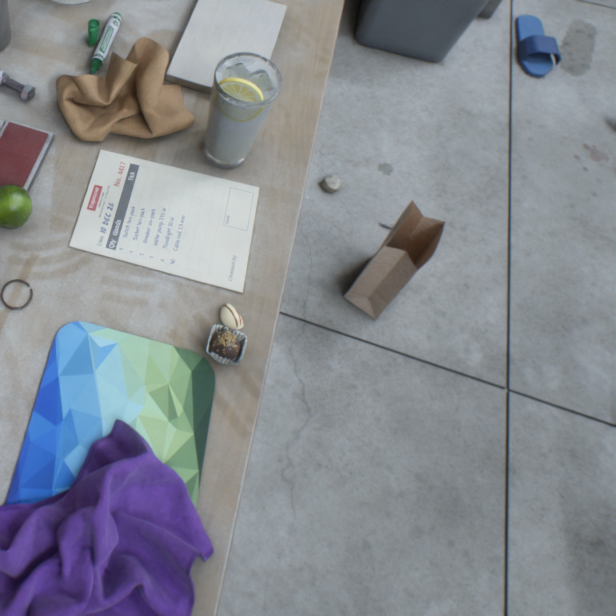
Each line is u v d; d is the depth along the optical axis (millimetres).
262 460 1472
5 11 949
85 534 604
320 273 1718
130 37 1005
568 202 1821
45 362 733
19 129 894
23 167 860
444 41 2029
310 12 1028
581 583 1334
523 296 1673
